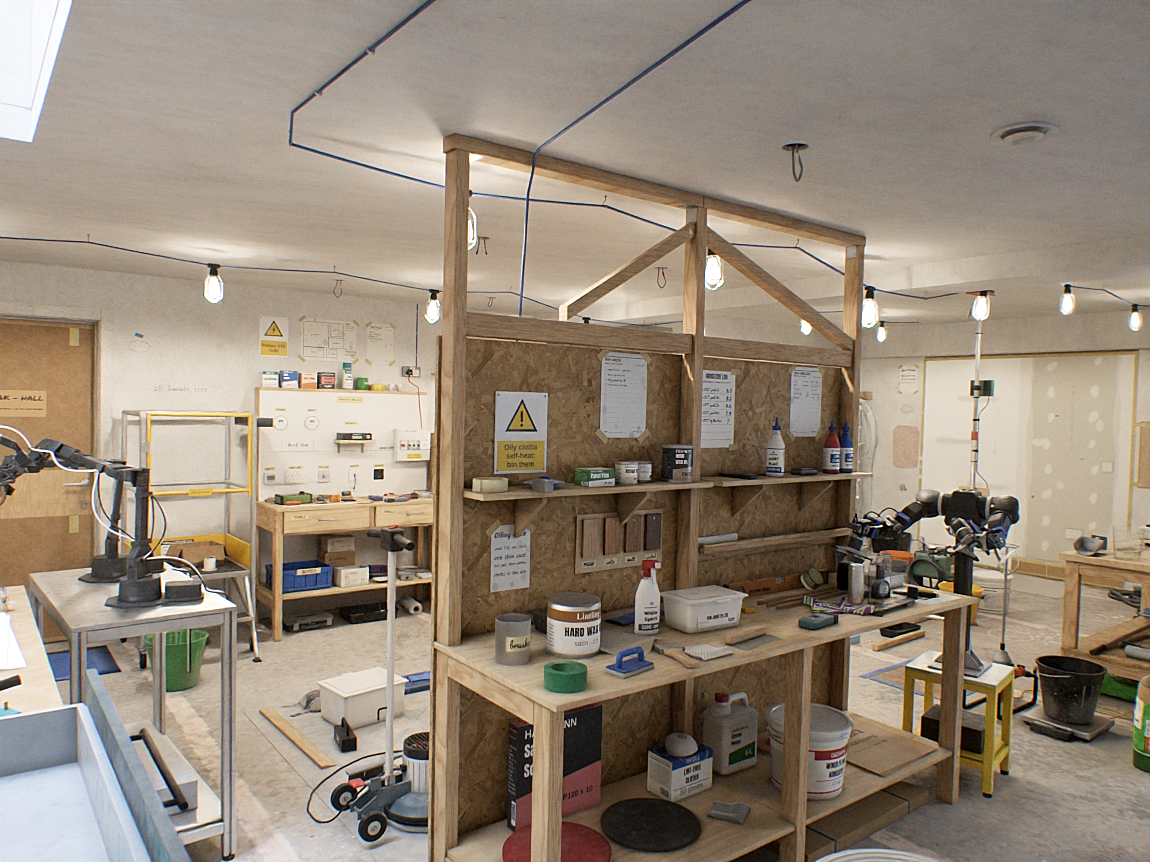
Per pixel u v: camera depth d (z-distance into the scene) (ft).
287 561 19.126
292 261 15.029
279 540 17.093
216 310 17.937
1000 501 11.012
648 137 7.701
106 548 10.042
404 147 8.170
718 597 8.687
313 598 19.543
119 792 3.699
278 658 16.033
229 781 8.906
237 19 5.465
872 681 15.485
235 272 16.473
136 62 6.196
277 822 9.776
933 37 5.489
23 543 16.219
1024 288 20.208
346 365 19.439
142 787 3.394
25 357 16.110
